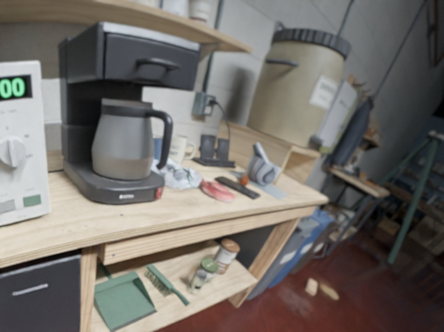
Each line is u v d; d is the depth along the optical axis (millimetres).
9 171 312
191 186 534
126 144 375
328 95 423
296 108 500
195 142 943
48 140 745
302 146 585
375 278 1595
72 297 535
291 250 1050
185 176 533
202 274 1010
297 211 675
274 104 548
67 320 599
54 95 631
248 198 534
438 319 1106
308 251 1396
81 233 378
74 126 455
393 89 967
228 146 717
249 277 1169
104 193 423
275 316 1301
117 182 431
